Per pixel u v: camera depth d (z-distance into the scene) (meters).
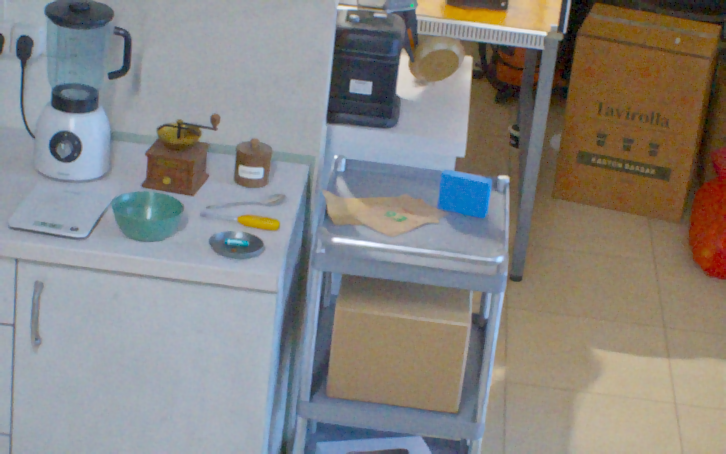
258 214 4.142
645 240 6.468
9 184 4.147
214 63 4.351
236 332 3.961
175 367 4.004
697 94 6.443
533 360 5.592
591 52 6.485
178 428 4.062
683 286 6.165
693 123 6.484
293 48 4.324
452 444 4.784
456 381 4.190
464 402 4.276
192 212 4.115
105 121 4.197
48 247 3.893
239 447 4.070
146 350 3.993
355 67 4.560
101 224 4.011
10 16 4.341
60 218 3.974
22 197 4.093
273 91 4.368
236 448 4.071
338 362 4.192
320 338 4.482
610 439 5.218
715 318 5.975
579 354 5.657
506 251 3.973
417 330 4.147
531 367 5.551
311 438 4.758
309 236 4.505
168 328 3.969
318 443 4.561
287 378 4.635
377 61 4.551
